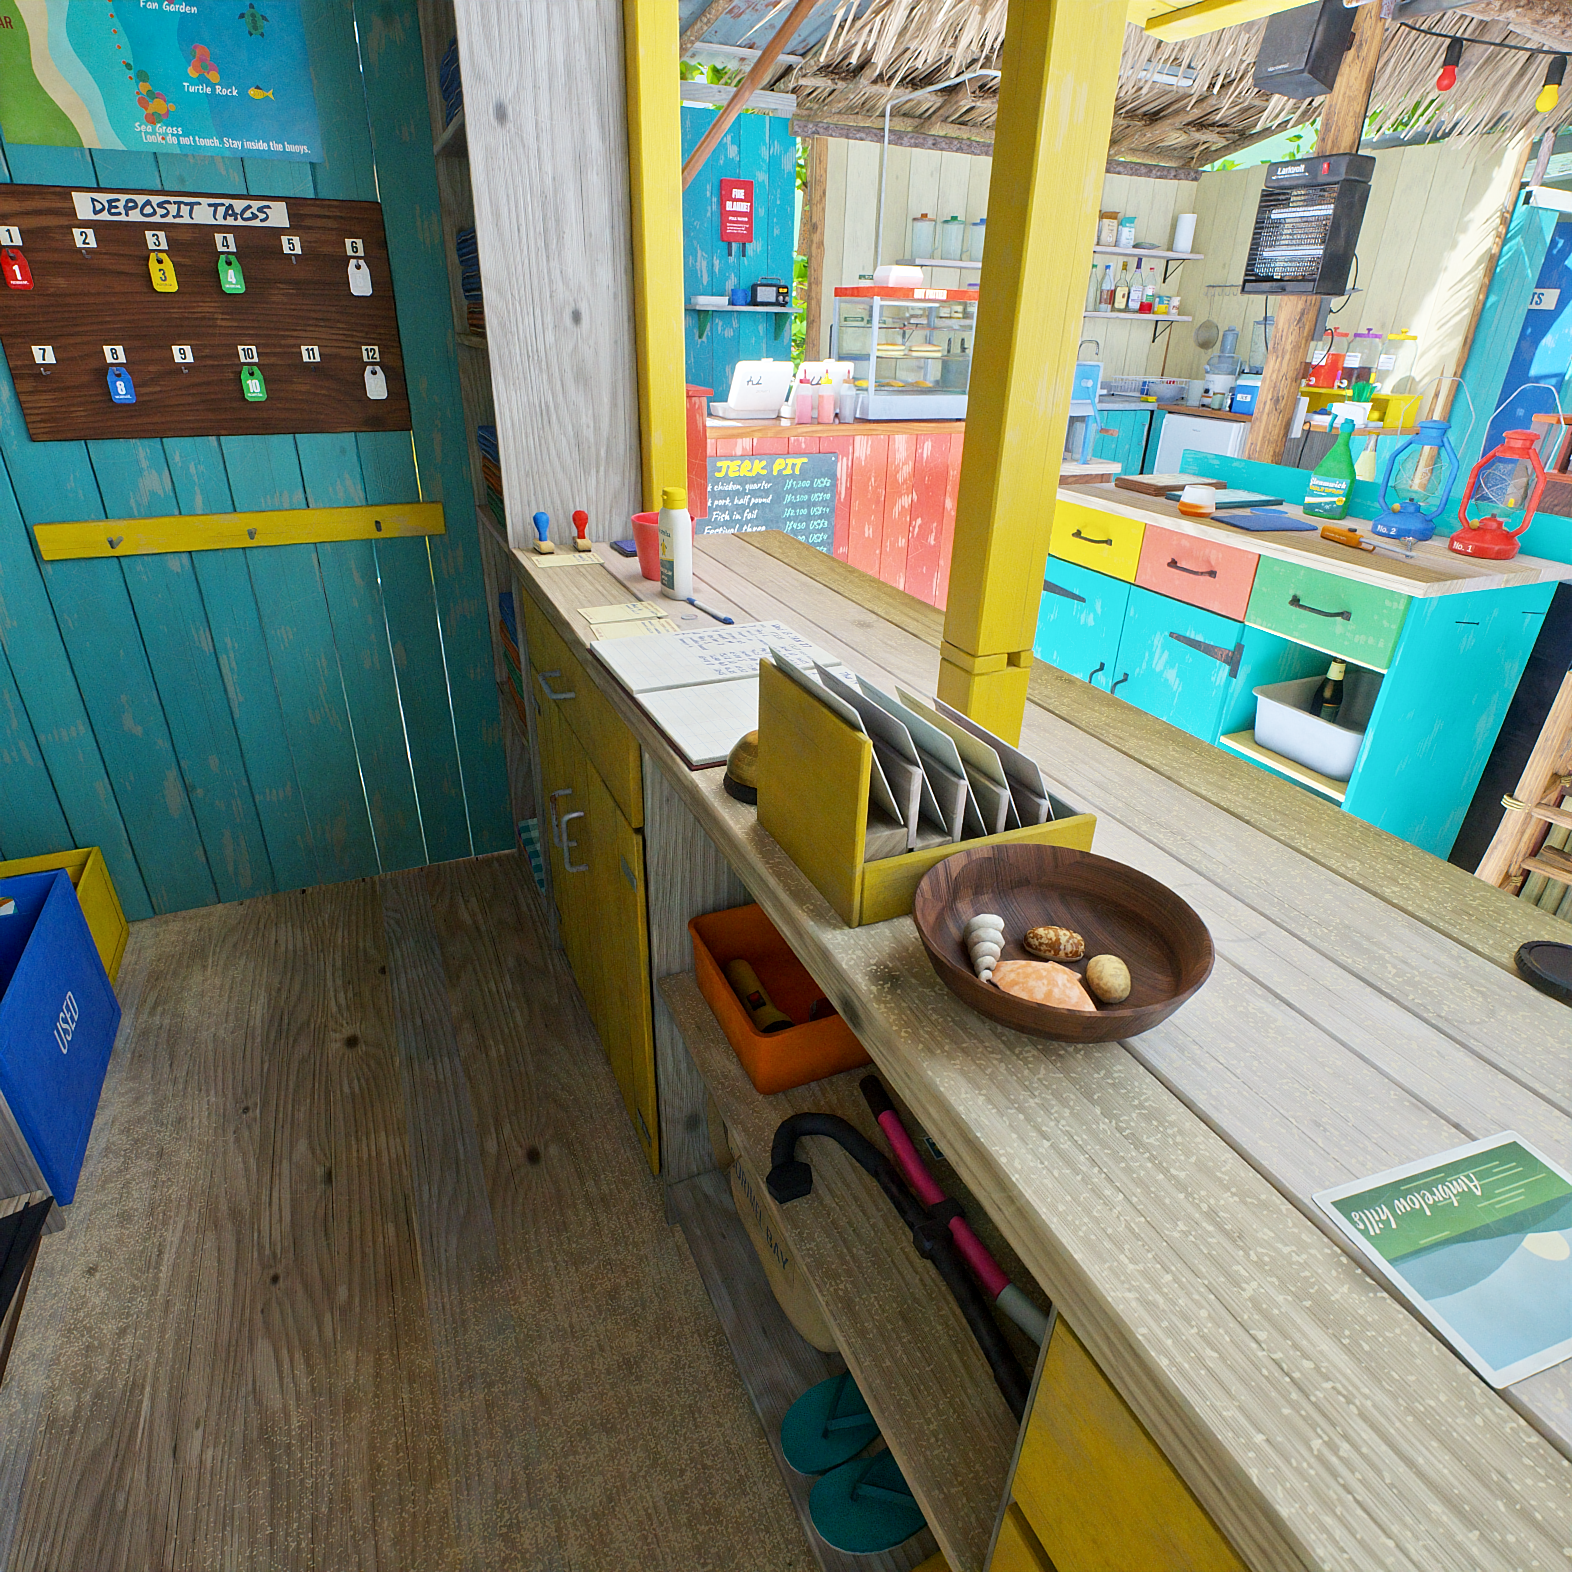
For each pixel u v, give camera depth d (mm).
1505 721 2269
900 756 672
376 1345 1310
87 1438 1185
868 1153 981
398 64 1710
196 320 1738
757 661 1152
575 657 1331
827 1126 1017
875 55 3017
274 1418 1217
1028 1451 516
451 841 2423
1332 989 628
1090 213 732
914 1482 722
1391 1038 586
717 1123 1195
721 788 871
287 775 2180
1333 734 2056
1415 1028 595
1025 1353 816
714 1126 1197
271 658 2058
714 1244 1362
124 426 1761
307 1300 1366
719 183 4845
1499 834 1774
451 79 1568
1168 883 744
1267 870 765
